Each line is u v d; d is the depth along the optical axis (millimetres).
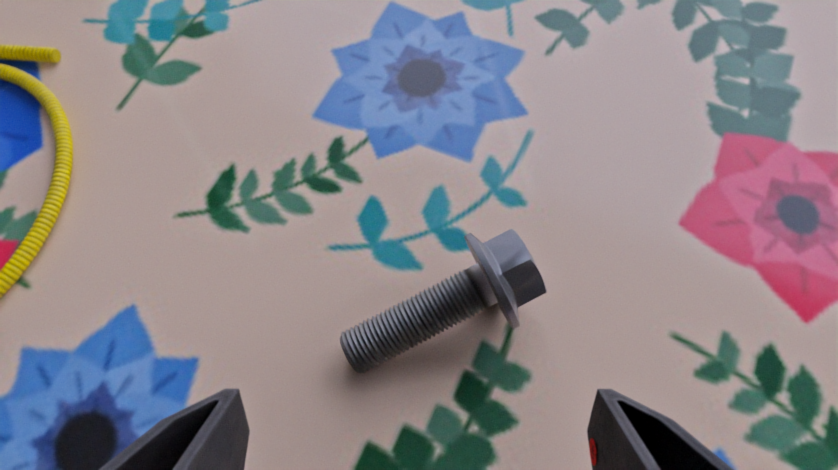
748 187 179
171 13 217
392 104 196
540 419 151
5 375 159
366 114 194
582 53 203
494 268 142
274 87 200
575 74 200
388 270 170
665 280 167
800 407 151
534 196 180
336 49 207
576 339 160
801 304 163
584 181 181
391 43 208
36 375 159
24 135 194
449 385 156
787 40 204
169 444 113
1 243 177
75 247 176
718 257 169
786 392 152
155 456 111
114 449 150
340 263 171
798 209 175
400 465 147
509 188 181
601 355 158
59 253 175
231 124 194
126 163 188
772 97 194
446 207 179
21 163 190
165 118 196
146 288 170
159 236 177
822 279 166
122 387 157
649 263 169
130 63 207
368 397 155
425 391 155
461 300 149
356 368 150
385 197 181
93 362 160
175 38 211
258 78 202
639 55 203
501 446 149
